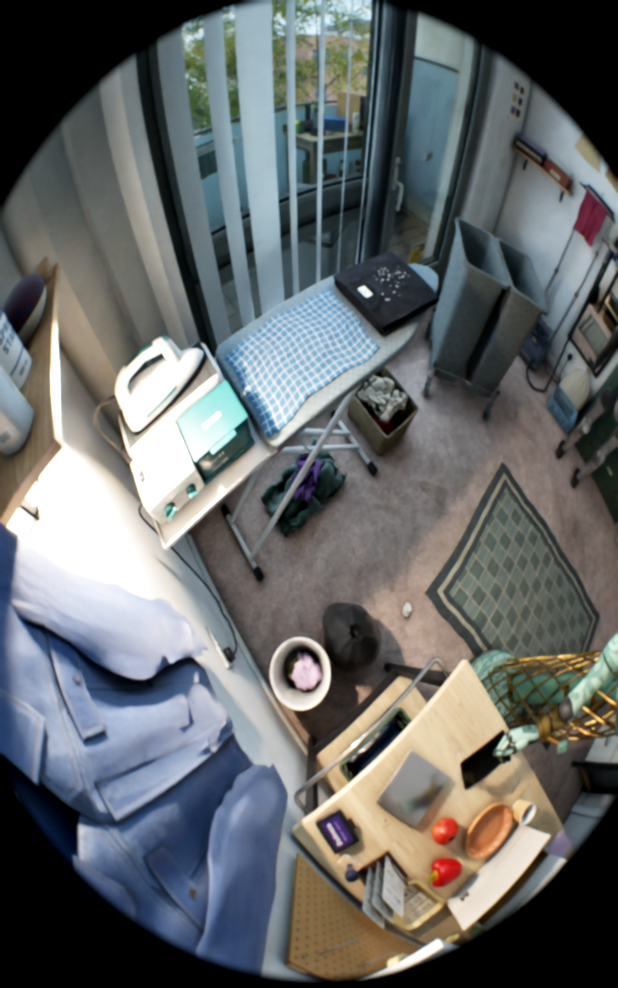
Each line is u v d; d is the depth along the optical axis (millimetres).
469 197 1515
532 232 1656
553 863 262
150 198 544
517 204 1621
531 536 1655
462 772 548
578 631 1425
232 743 545
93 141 295
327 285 1046
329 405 881
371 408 1731
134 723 255
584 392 1789
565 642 1412
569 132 665
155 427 729
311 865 468
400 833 504
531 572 1579
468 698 618
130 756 211
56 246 388
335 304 1006
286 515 1631
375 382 1728
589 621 1438
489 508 1715
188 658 614
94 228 522
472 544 1644
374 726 668
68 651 210
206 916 117
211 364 788
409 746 587
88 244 498
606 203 792
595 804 689
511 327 1331
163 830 174
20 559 189
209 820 266
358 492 1740
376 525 1681
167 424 743
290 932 205
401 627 1506
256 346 940
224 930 112
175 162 483
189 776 287
